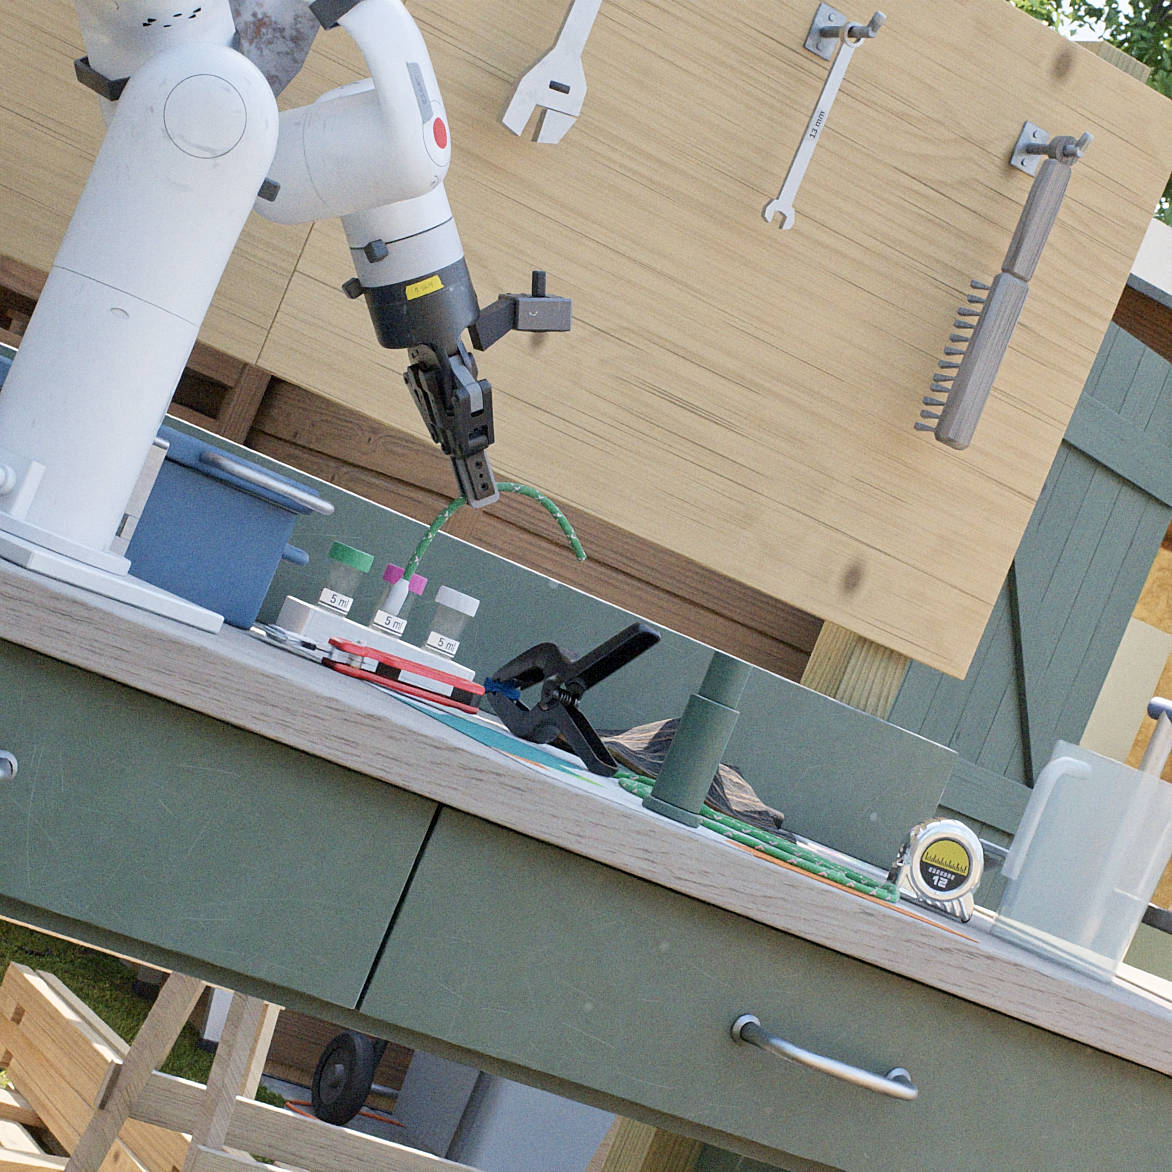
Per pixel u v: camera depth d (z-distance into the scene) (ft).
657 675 7.968
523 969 5.852
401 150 6.151
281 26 7.084
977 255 8.227
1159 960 31.068
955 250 8.191
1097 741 32.060
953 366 8.108
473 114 7.464
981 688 18.985
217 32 6.017
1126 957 31.507
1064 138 8.065
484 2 7.424
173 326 5.655
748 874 5.935
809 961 6.160
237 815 5.513
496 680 7.061
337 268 7.371
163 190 5.589
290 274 7.318
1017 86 8.188
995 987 6.270
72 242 5.648
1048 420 8.436
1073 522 19.210
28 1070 14.018
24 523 5.540
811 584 8.171
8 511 5.561
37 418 5.598
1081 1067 6.543
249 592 6.559
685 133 7.746
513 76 7.495
